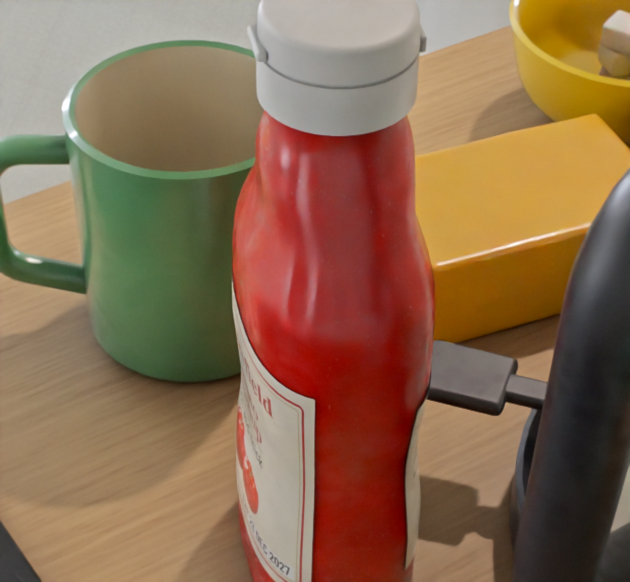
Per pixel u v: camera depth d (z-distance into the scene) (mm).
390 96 392
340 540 461
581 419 364
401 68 389
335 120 391
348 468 444
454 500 542
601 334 349
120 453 554
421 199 599
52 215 651
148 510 535
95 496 539
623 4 721
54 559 518
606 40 681
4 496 537
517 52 677
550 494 382
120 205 528
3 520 529
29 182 2155
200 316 555
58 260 587
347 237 405
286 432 438
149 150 596
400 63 388
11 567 507
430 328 427
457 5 2284
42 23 2456
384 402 427
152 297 550
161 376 575
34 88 2322
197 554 521
